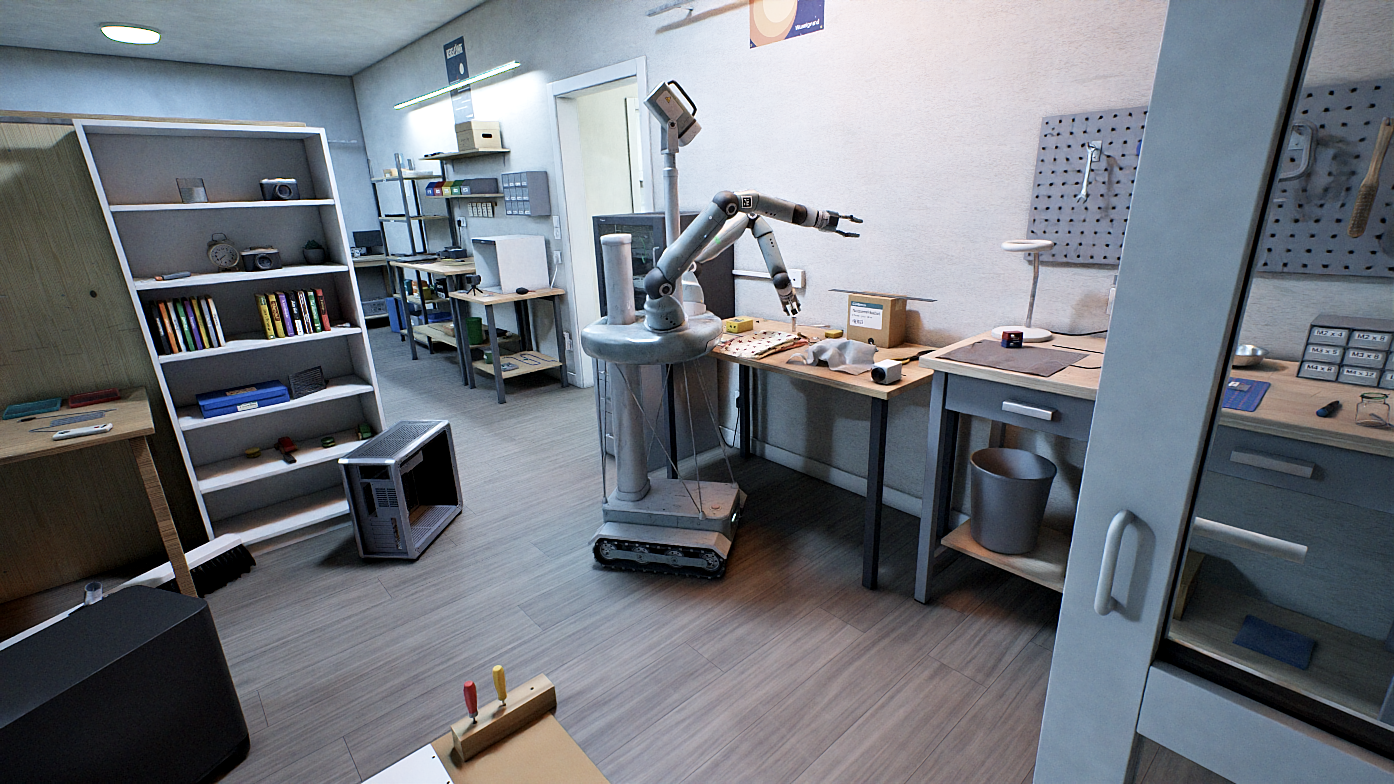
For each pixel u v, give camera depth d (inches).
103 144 92.46
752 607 87.81
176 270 100.50
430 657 80.91
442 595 93.32
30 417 86.60
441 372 212.37
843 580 92.99
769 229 99.12
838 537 104.26
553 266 186.09
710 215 80.05
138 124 85.47
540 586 94.43
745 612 86.85
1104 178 77.75
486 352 188.45
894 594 89.46
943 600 87.83
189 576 89.73
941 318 98.39
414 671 78.67
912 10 91.03
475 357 230.45
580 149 172.31
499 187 200.15
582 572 97.45
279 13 185.75
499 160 195.91
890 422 109.92
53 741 51.96
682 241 80.84
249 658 82.32
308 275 112.26
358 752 67.64
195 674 61.77
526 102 175.96
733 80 118.62
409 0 176.76
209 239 102.34
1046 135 81.93
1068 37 77.83
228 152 101.65
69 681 53.30
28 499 96.03
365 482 100.64
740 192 80.92
